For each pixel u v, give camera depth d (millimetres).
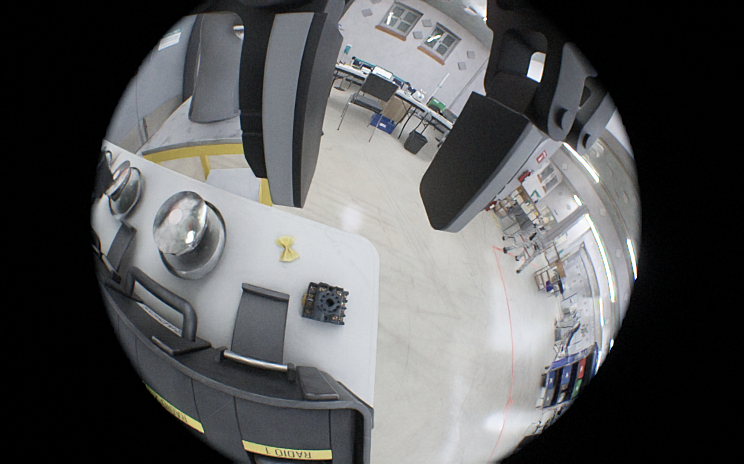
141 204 90
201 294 116
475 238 2035
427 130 4435
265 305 131
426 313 1069
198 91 185
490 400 690
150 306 57
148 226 94
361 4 2001
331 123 1982
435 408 609
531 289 2451
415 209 1693
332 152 1610
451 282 1355
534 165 2033
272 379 77
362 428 53
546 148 1667
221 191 191
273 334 116
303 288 183
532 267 3265
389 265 1169
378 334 853
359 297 208
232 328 117
